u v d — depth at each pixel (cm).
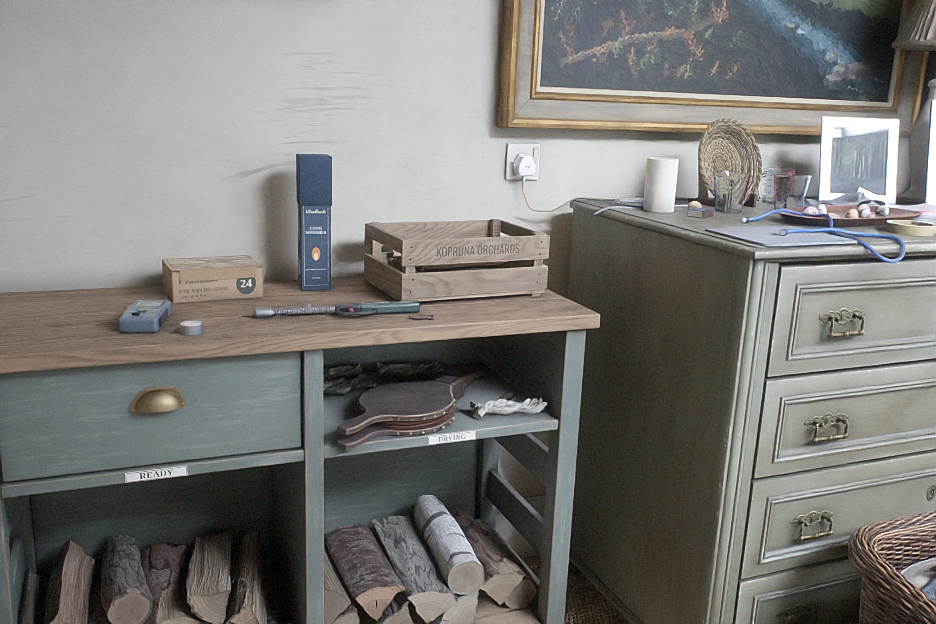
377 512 210.2
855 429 171.4
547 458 185.5
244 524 197.6
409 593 178.0
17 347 134.6
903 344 170.0
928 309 171.1
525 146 204.5
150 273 179.8
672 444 175.7
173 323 151.5
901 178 254.7
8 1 158.6
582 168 212.9
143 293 171.9
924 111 226.0
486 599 196.5
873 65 237.8
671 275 172.6
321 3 179.8
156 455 146.4
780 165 236.3
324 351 194.9
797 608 177.5
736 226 173.7
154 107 172.4
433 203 200.1
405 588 179.7
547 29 198.4
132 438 144.2
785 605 176.2
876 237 165.8
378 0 184.1
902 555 172.8
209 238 182.7
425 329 156.8
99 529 185.1
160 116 173.2
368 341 153.0
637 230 182.9
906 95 243.0
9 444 137.0
